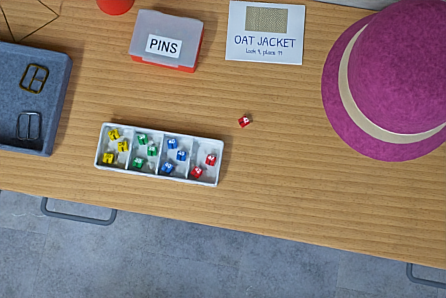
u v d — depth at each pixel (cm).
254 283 182.5
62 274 182.5
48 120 96.7
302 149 96.7
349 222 94.6
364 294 182.2
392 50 76.5
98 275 182.5
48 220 185.5
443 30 77.0
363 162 96.4
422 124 78.5
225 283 182.4
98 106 97.7
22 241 184.2
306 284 182.6
